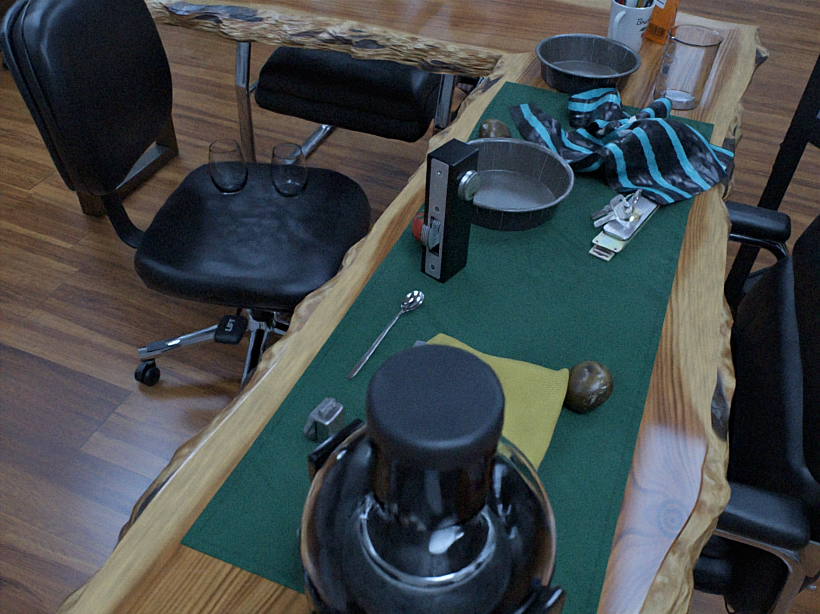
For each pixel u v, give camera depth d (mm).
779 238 1242
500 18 1648
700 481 757
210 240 1527
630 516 724
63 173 1373
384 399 353
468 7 1690
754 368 1082
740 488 842
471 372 366
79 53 1301
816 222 1125
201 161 2591
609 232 1042
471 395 356
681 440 795
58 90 1245
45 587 1440
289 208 1618
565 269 1000
